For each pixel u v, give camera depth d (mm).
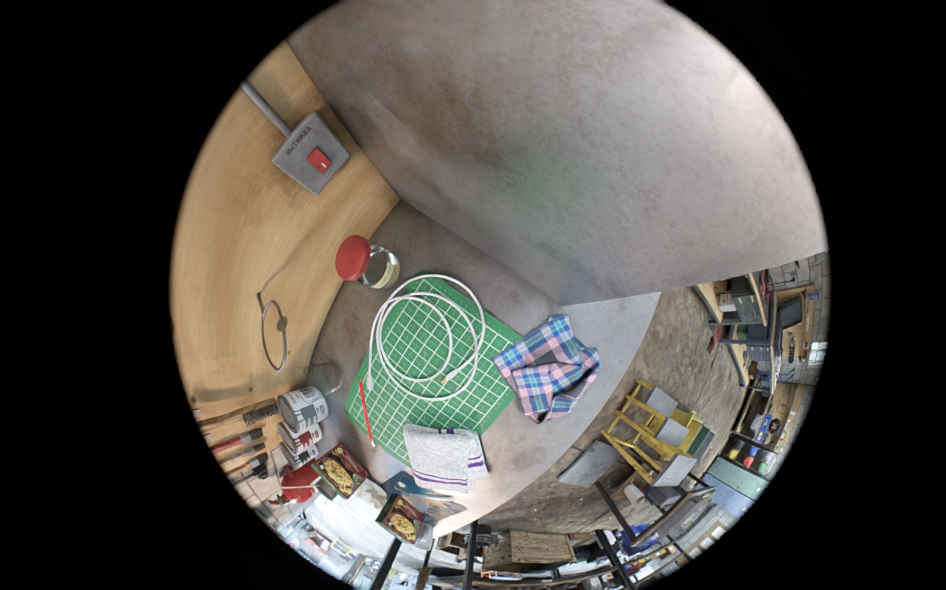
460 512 265
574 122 53
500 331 337
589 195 87
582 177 79
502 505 955
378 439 295
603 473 1005
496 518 915
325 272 280
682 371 1137
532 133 71
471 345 332
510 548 585
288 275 189
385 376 319
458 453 278
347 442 287
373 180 269
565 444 306
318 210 196
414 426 297
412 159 161
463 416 313
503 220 183
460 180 156
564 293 268
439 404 315
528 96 51
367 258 240
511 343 334
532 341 332
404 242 359
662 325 1196
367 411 305
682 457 385
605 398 321
